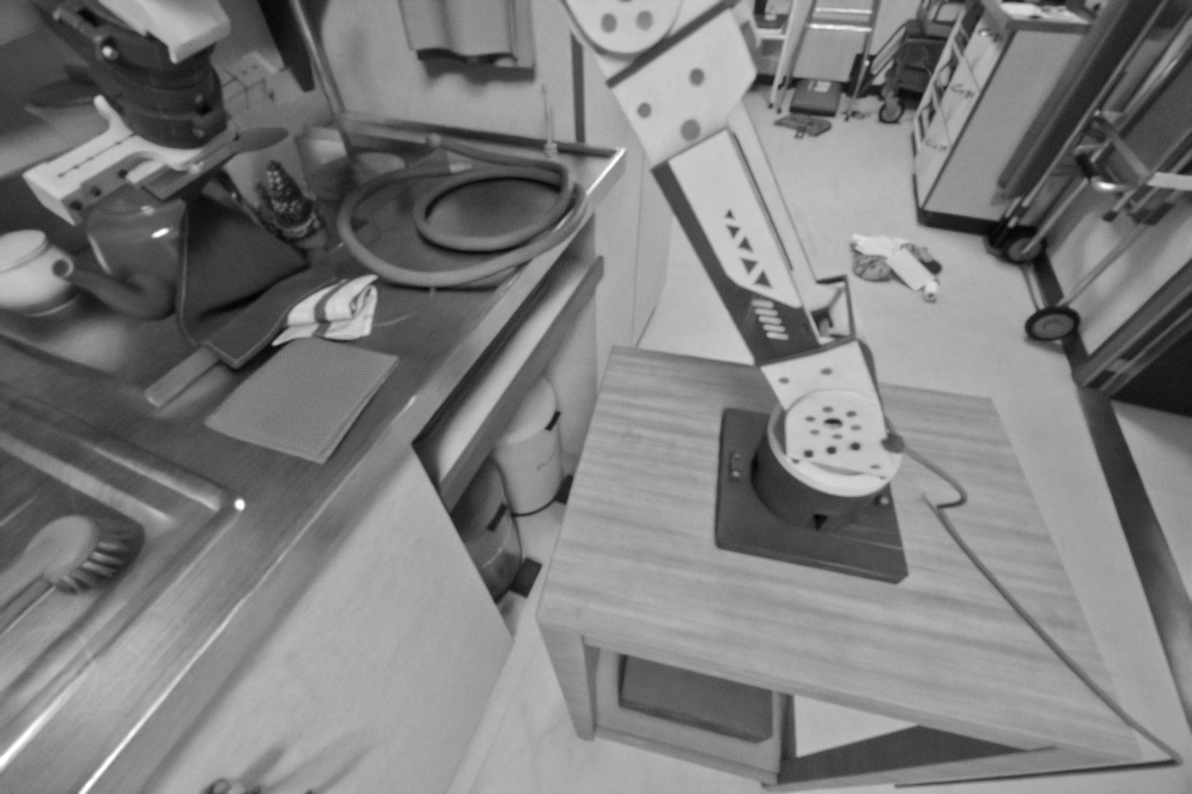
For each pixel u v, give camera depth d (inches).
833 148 114.21
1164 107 56.60
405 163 28.96
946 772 17.31
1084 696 12.38
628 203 43.99
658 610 14.14
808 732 38.47
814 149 114.05
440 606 24.87
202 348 17.49
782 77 141.12
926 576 14.59
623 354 21.46
